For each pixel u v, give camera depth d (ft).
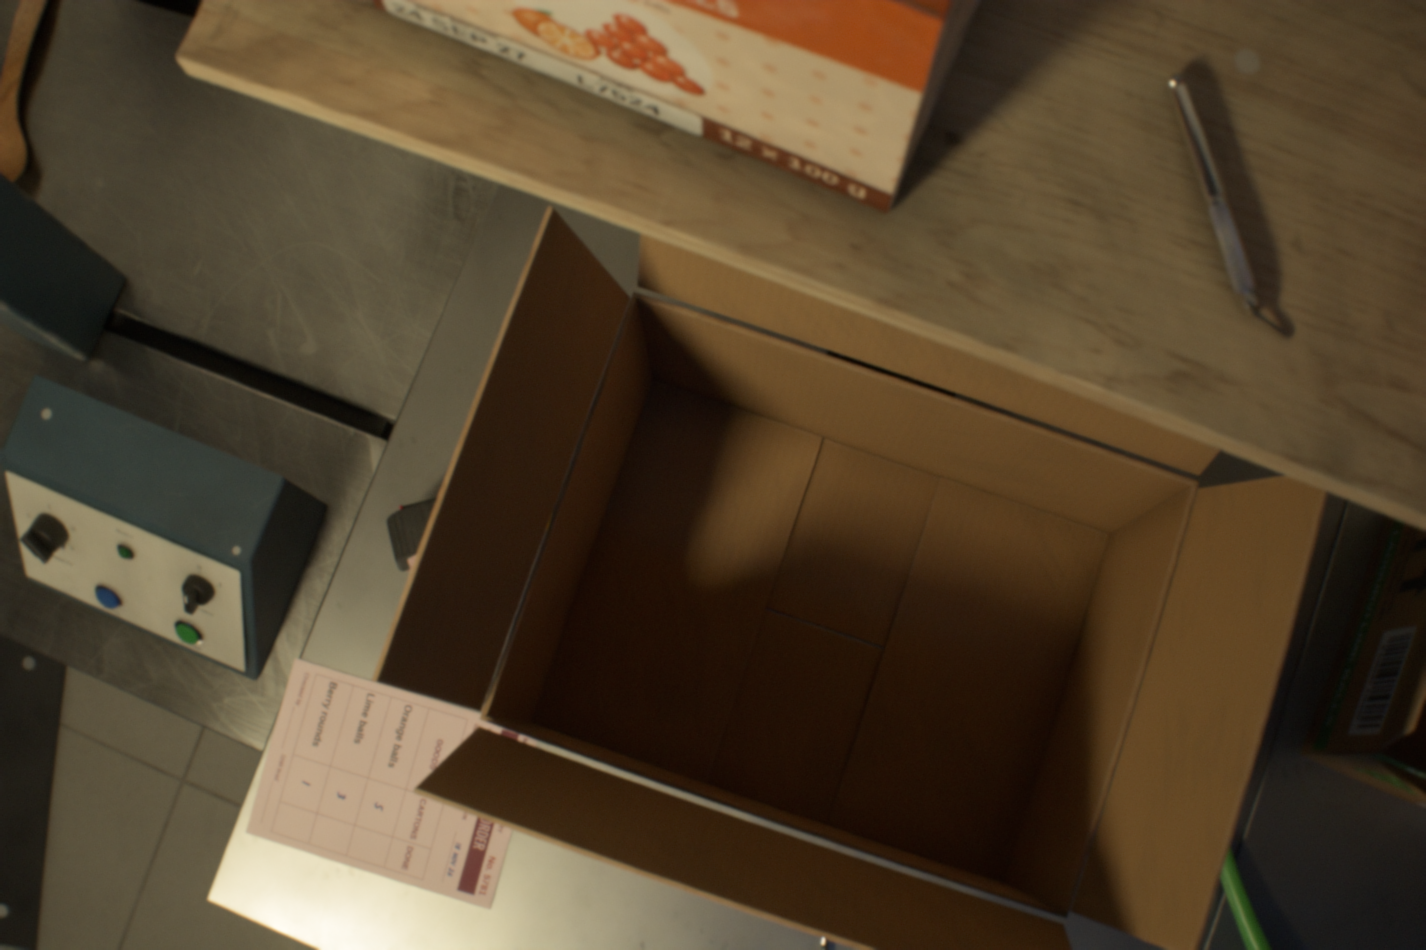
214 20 2.139
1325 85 2.119
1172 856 2.879
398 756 4.004
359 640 4.063
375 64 2.124
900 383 3.371
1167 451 3.292
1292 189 2.090
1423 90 2.119
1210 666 3.011
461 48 2.128
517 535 3.187
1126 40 2.130
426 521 3.804
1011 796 3.963
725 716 4.002
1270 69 2.123
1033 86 2.116
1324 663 4.046
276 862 3.955
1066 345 2.049
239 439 4.396
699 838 2.997
